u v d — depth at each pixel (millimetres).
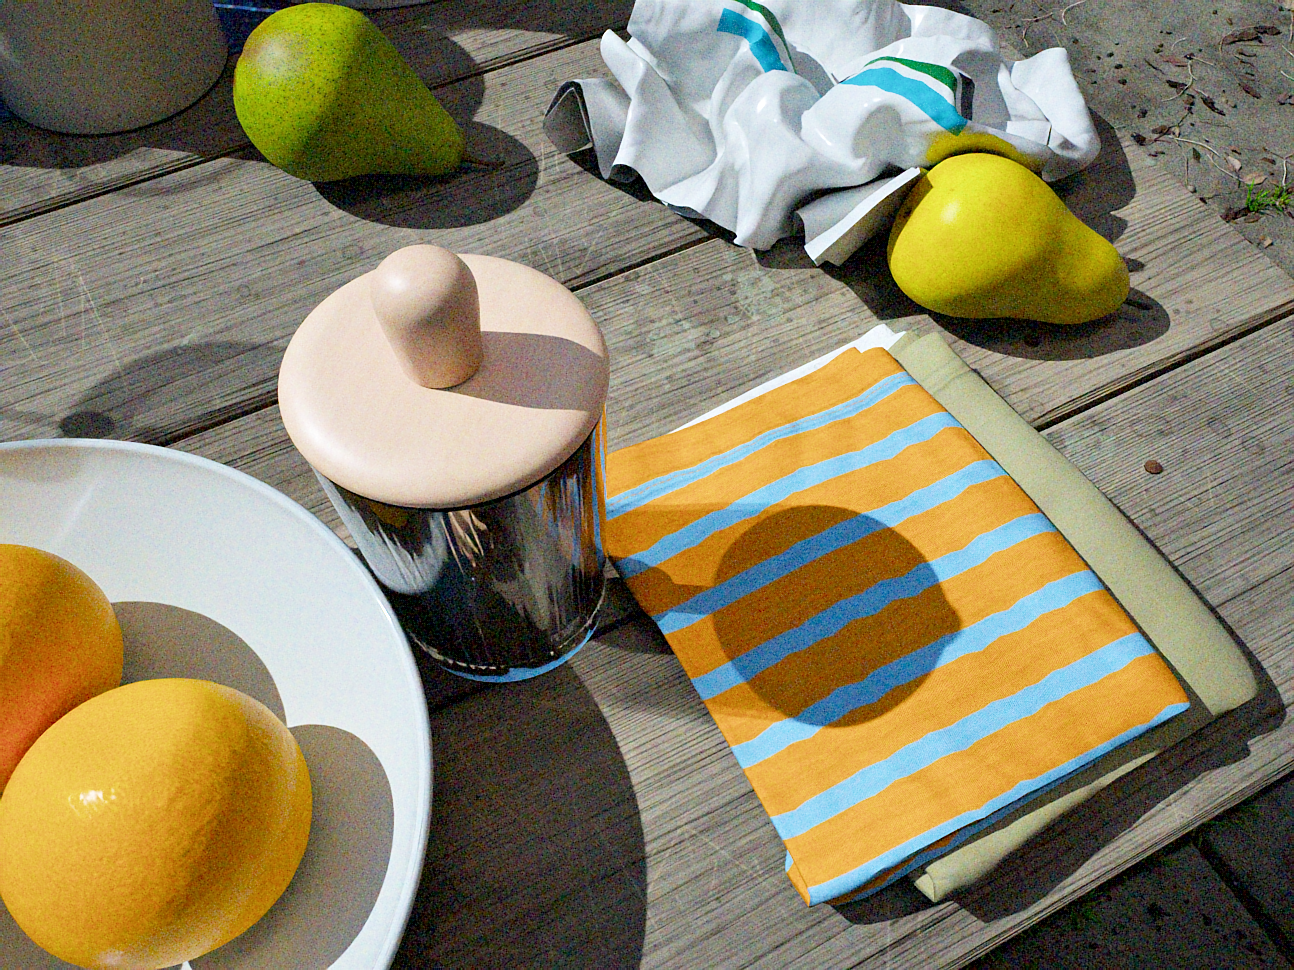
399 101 462
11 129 518
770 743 344
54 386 439
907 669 343
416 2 565
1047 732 330
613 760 358
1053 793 329
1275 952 1040
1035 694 337
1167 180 500
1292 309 466
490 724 365
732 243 480
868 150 440
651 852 343
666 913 333
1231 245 479
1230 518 406
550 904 335
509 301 275
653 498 391
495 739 362
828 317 457
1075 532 372
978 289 415
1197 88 1697
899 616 352
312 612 344
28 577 308
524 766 357
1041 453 387
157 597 363
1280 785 1127
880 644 348
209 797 268
